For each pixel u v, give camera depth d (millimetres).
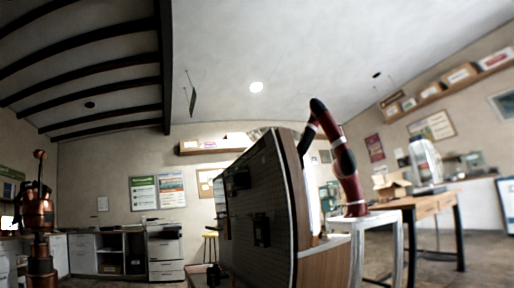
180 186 3469
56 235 2861
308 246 429
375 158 1488
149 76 2276
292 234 455
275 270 535
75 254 3117
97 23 1385
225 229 982
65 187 4057
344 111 1932
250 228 788
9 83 2052
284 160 512
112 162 3879
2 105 2382
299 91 1990
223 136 3399
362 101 1342
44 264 1764
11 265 1796
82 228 3462
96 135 4075
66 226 3910
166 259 2658
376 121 1246
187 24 1366
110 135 3991
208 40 1544
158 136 3730
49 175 3843
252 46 1459
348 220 470
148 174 3648
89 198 3878
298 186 472
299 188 470
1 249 1694
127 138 3884
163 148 3667
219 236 1323
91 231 3246
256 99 2546
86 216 3834
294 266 448
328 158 2612
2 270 1646
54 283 1770
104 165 3911
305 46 1085
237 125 3351
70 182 4045
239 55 1671
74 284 2739
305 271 416
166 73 1923
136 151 3792
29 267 1743
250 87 2259
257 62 1702
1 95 2253
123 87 2387
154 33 1537
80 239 3136
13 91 2239
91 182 3922
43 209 1829
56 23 1306
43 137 3664
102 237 3536
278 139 528
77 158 4097
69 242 3178
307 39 968
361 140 1860
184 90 2565
